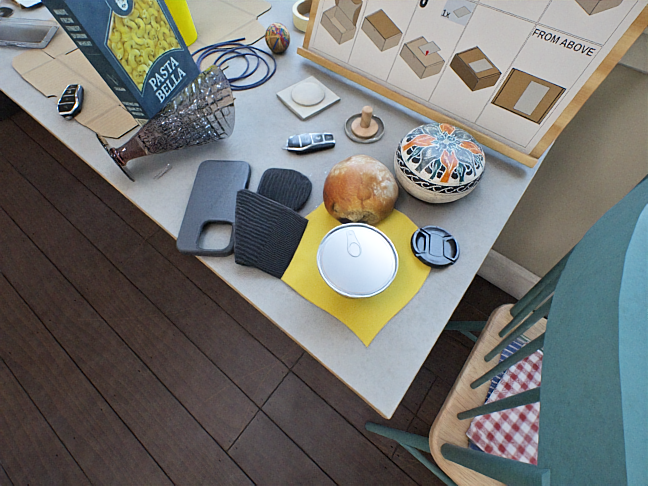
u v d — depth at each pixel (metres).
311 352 0.335
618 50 0.356
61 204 1.345
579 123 0.640
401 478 0.890
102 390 0.997
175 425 0.951
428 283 0.373
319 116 0.512
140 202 0.429
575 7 0.361
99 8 0.348
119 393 0.993
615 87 0.565
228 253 0.383
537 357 0.599
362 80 0.518
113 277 1.183
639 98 0.555
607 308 0.216
